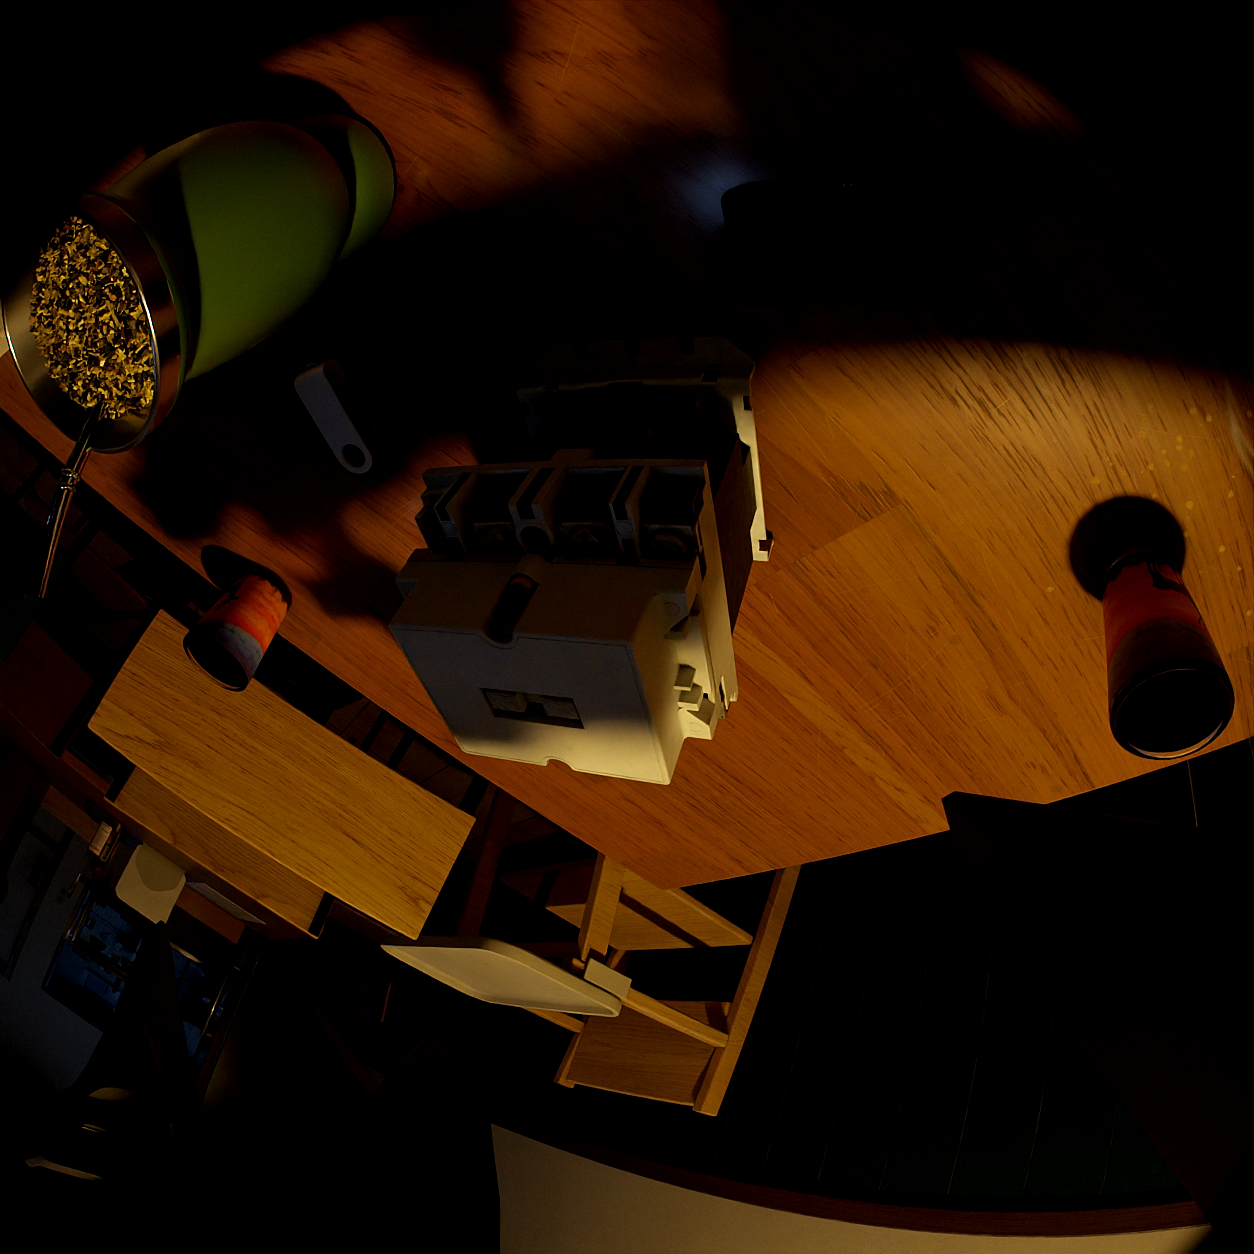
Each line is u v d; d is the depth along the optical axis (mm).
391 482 278
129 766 967
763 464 224
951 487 205
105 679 971
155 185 89
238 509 319
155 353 105
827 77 108
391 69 123
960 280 147
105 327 105
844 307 168
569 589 153
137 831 1395
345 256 171
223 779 690
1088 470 177
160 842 1348
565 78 125
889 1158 835
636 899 1151
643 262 174
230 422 268
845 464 213
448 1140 59
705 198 151
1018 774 307
